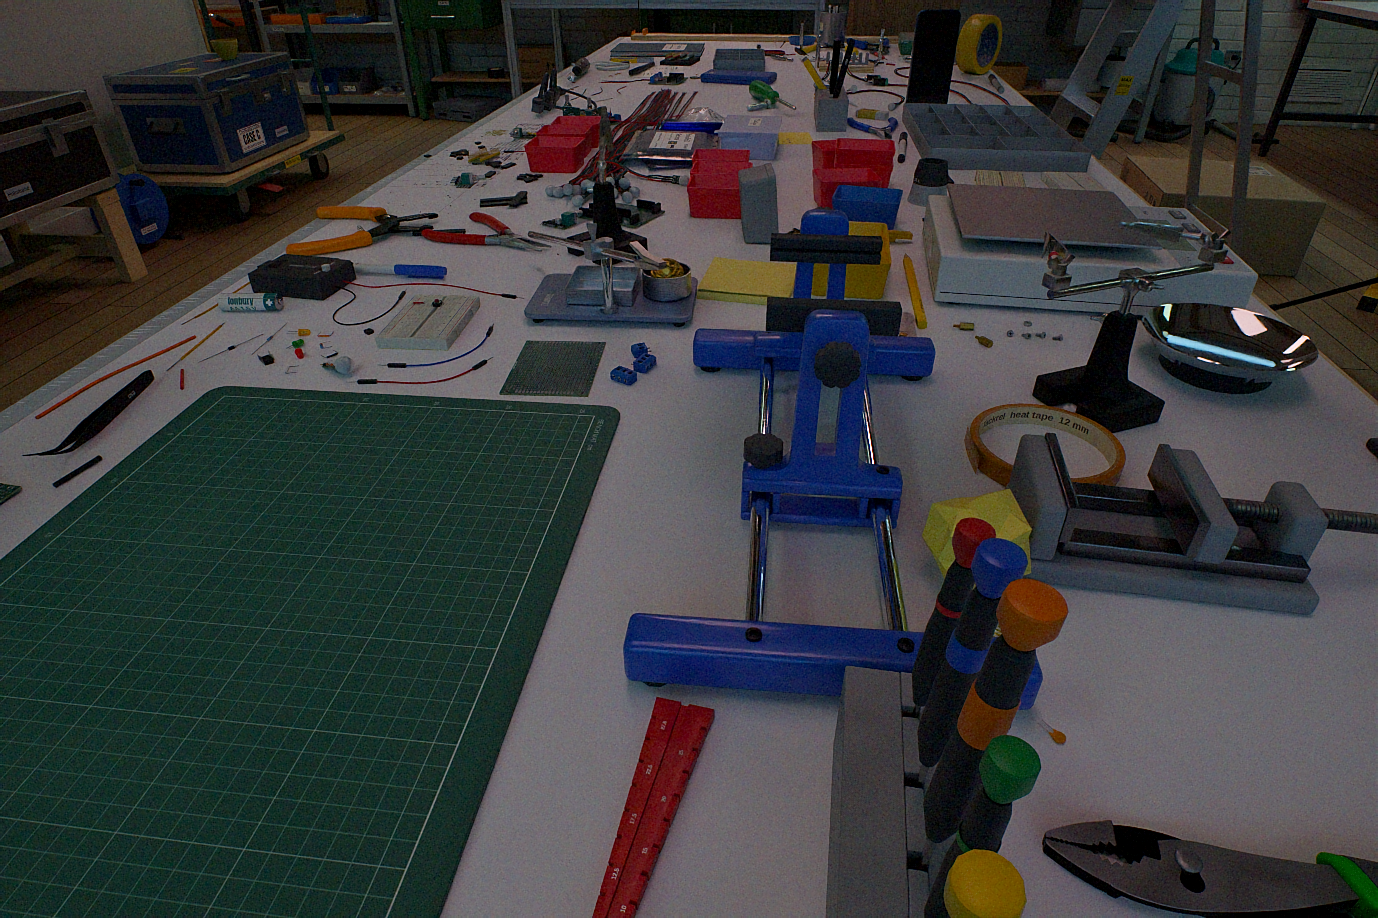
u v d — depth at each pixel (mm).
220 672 334
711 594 376
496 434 488
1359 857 267
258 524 416
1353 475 453
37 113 2312
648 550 402
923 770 239
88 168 2499
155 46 3391
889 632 320
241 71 3121
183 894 256
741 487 446
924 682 250
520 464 461
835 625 359
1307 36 3779
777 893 260
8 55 2751
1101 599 371
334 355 583
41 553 397
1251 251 2689
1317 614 362
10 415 516
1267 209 2608
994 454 451
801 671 312
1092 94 4400
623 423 503
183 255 2934
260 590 375
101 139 2536
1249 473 455
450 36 5075
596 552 401
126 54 3246
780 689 319
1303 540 360
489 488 441
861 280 654
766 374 513
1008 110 1215
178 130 3021
